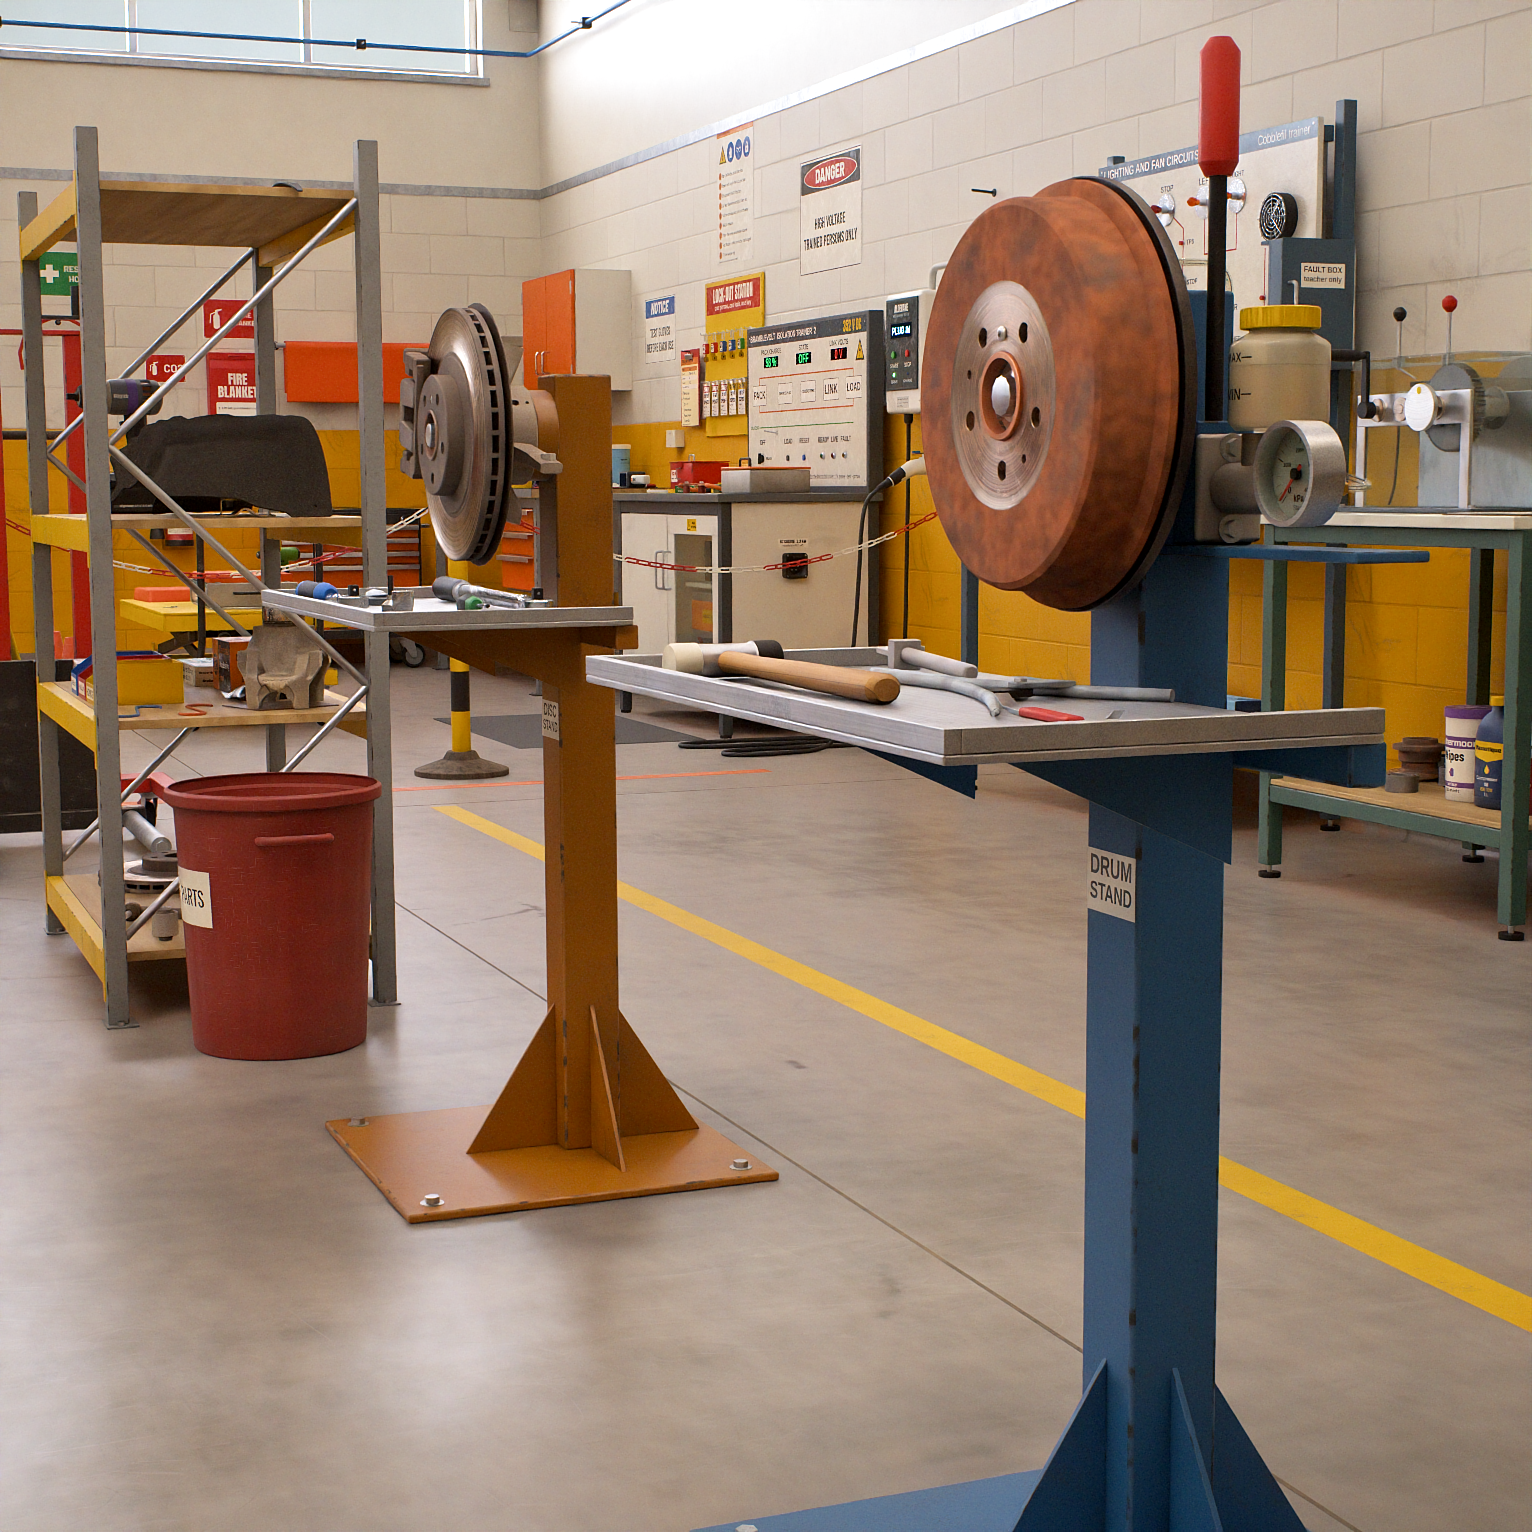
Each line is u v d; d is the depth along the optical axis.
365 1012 4.060
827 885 5.629
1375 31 6.238
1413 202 6.129
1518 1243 2.965
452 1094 3.713
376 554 4.266
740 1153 3.335
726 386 10.433
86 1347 2.629
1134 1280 1.941
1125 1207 1.943
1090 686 1.859
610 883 3.335
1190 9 7.027
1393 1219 3.064
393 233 12.606
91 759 6.389
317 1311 2.740
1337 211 6.291
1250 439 1.783
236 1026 3.929
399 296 12.652
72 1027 4.185
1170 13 7.126
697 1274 2.862
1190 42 7.036
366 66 12.562
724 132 10.408
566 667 3.109
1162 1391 1.962
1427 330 6.103
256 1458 2.326
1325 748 1.628
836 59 9.312
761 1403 2.460
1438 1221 3.054
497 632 3.070
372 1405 2.459
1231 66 1.799
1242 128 6.813
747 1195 3.179
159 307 12.207
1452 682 6.079
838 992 4.443
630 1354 2.600
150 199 4.213
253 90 12.266
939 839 6.347
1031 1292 2.793
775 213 9.938
